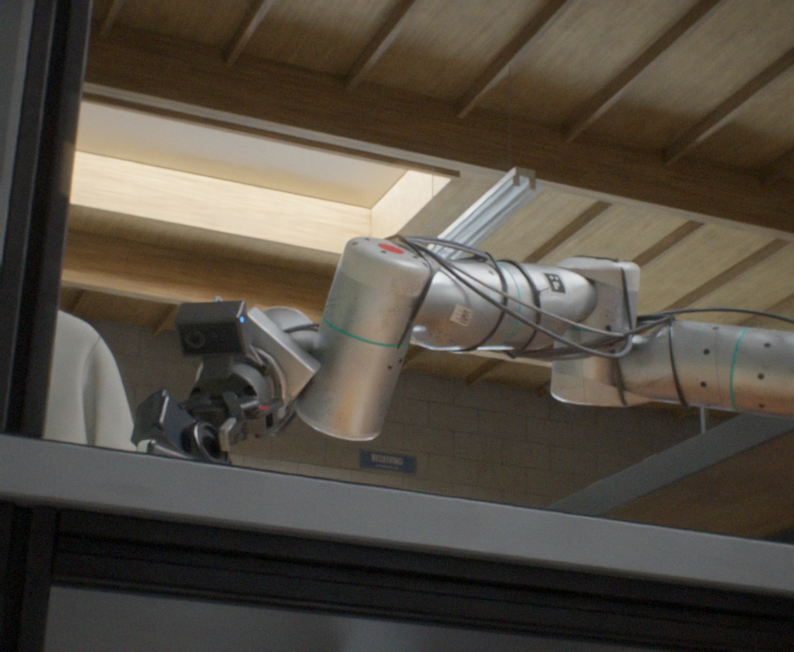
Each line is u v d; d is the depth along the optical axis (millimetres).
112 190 9115
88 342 2390
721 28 7253
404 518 804
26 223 770
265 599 776
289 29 7352
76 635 1083
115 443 2341
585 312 1922
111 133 8907
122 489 747
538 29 7146
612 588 854
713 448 3057
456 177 8564
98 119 8754
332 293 1694
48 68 804
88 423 2366
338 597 786
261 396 1572
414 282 1669
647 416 12507
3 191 770
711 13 6972
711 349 1885
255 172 9328
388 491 805
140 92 7273
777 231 8525
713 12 6964
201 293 9750
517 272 1840
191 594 776
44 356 752
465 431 11821
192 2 7155
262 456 11118
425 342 1775
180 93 7353
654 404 12465
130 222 9440
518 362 11615
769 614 892
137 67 7309
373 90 7782
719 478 3350
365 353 1678
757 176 8582
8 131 782
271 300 9923
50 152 795
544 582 838
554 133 8135
